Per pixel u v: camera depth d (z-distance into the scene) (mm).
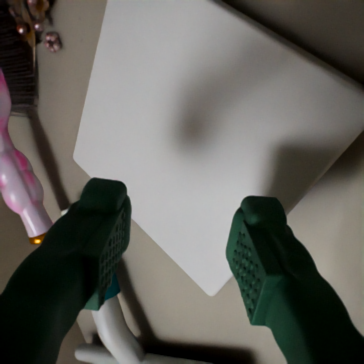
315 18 129
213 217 173
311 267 98
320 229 156
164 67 161
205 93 152
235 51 136
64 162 280
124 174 207
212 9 137
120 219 111
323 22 128
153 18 156
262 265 93
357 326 160
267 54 129
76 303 86
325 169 129
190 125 163
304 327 77
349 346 71
